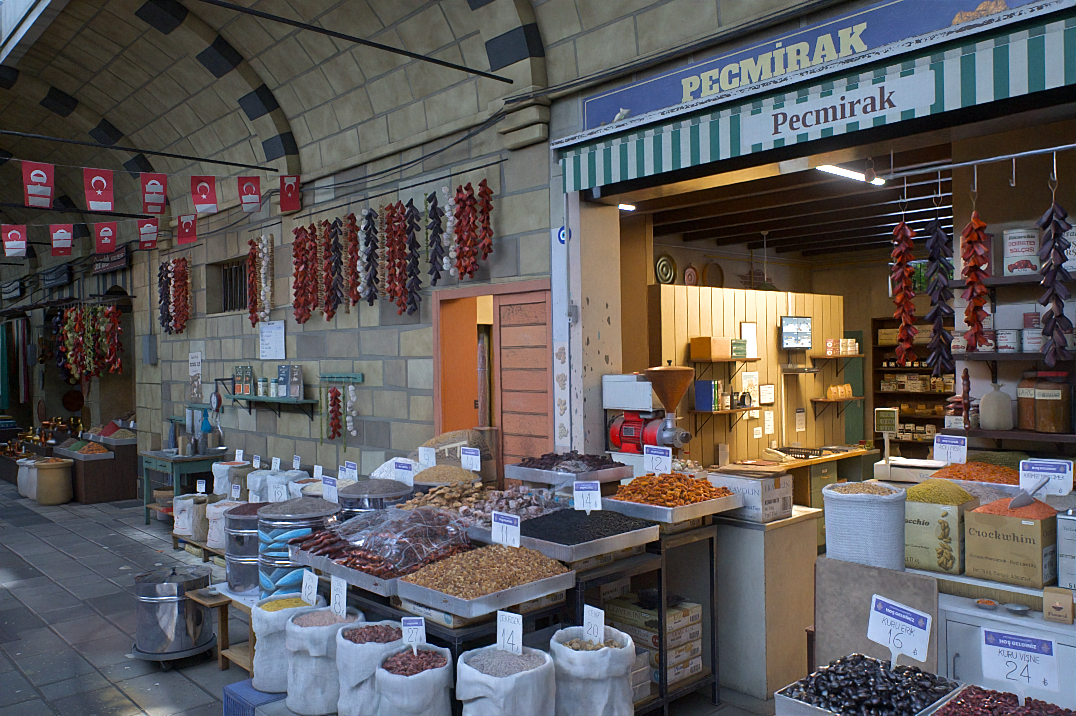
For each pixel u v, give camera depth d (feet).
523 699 9.762
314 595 12.977
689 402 21.819
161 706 14.403
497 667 10.022
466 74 18.786
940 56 11.090
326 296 22.991
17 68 28.971
